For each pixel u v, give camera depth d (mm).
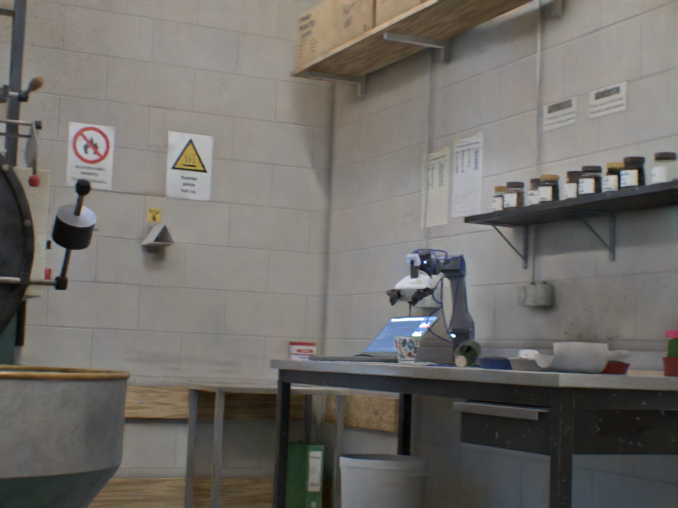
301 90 5767
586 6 4005
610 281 3782
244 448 5535
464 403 3316
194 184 5513
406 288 3782
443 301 4727
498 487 4275
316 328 5722
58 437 2255
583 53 4001
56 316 5219
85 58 5343
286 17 5759
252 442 5553
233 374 5536
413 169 5035
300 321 5690
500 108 4448
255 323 5596
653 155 3637
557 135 4103
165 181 5460
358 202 5499
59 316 5224
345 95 5715
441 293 4295
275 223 5669
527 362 3143
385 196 5254
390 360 4426
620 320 3723
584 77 3986
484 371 3240
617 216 3774
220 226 5555
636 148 3713
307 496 5281
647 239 3634
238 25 5654
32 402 2207
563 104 4079
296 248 5705
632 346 3662
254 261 5613
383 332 4770
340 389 5284
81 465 2311
